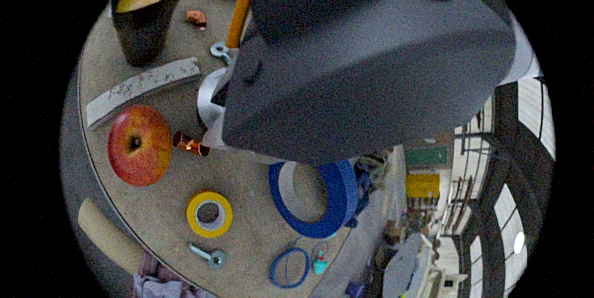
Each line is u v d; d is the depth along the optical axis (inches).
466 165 169.30
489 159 133.36
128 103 2.92
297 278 9.37
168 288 4.79
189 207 4.69
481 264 84.99
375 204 107.74
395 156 171.35
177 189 4.92
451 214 205.63
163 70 3.90
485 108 111.74
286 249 8.98
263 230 7.94
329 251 12.50
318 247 11.37
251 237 7.32
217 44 5.99
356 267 84.99
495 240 72.73
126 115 2.06
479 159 146.02
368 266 104.39
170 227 4.34
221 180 6.55
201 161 5.89
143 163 2.50
